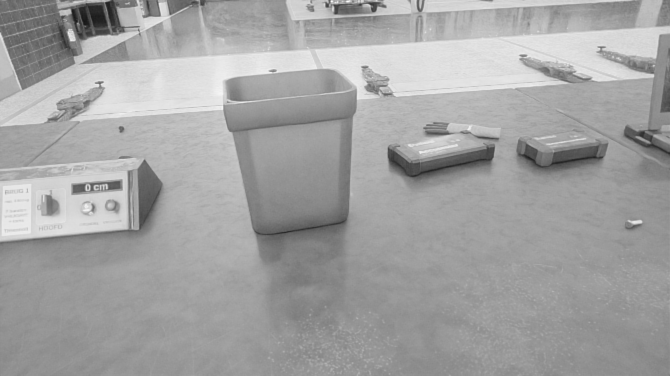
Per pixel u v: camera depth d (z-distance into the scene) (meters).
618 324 0.637
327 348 0.620
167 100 5.517
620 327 0.632
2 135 1.510
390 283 0.738
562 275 0.738
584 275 0.736
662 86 1.175
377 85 5.277
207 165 1.209
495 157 1.175
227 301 0.716
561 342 0.612
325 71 0.936
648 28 8.804
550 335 0.624
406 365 0.589
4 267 0.825
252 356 0.613
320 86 0.950
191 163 1.226
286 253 0.827
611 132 1.299
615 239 0.823
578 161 1.131
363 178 1.096
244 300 0.716
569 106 1.530
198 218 0.956
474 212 0.930
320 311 0.686
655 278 0.722
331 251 0.827
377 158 1.202
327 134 0.800
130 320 0.686
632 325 0.634
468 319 0.658
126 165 0.969
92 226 0.911
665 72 1.166
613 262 0.763
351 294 0.718
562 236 0.838
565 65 5.706
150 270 0.798
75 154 1.323
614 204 0.935
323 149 0.814
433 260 0.789
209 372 0.592
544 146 1.115
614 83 1.765
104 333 0.664
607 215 0.897
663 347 0.597
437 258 0.794
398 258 0.799
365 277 0.755
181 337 0.650
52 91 6.203
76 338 0.657
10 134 1.516
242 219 0.944
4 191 0.912
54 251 0.866
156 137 1.427
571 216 0.900
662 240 0.814
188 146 1.343
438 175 1.093
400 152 1.132
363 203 0.984
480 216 0.915
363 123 1.463
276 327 0.660
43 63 6.959
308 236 0.875
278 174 0.819
